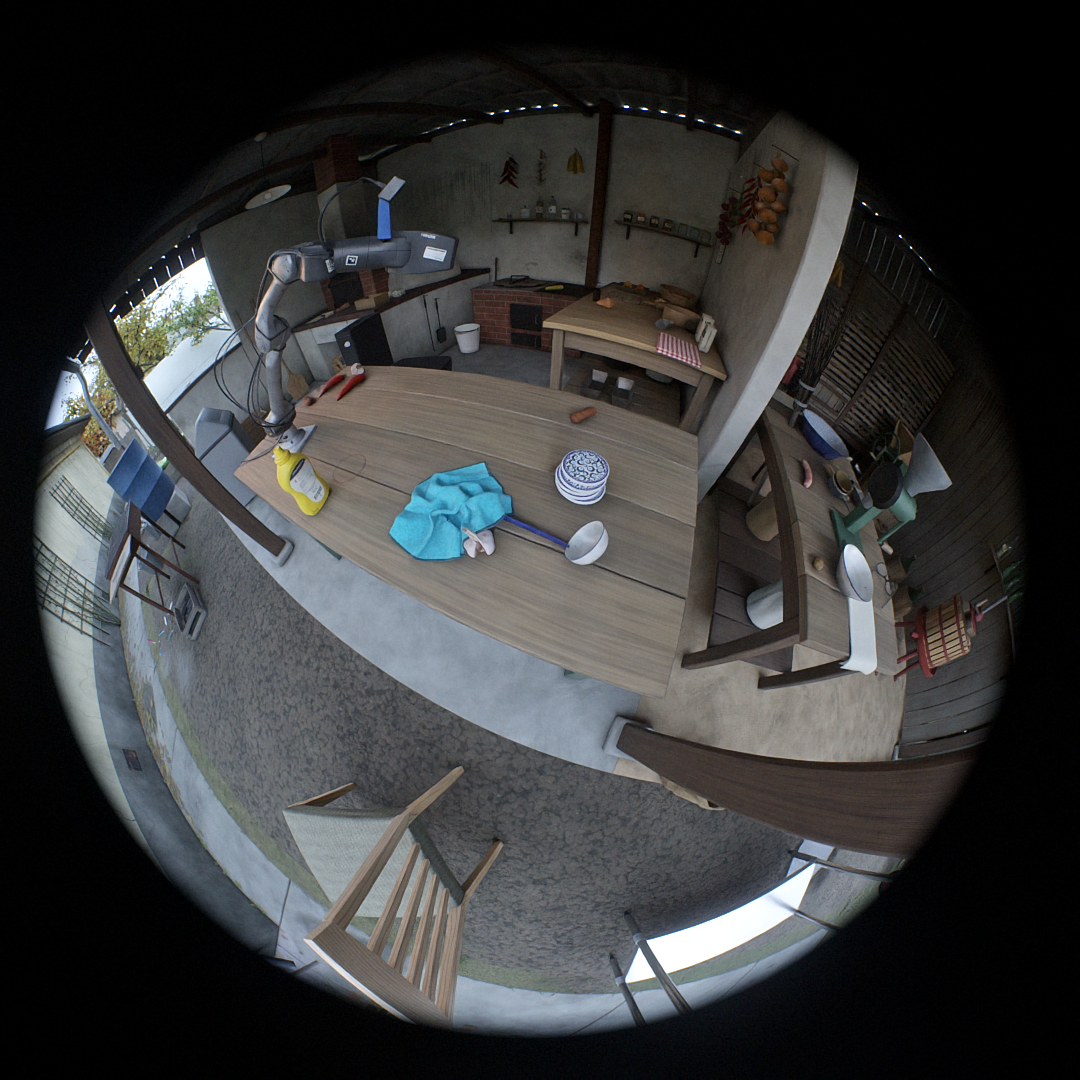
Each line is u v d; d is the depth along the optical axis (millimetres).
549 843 690
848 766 105
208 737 630
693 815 703
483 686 1047
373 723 927
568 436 677
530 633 441
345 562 1306
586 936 338
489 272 2402
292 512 556
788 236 284
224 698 808
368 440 678
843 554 439
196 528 1397
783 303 452
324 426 732
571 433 684
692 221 1175
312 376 2425
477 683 1052
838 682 904
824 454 724
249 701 849
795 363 1070
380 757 851
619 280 2078
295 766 737
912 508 278
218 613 1066
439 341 2355
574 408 742
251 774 623
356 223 1091
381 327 1388
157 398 2005
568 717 987
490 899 502
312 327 1726
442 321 2269
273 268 182
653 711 985
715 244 1275
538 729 962
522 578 489
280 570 1259
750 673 1030
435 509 507
